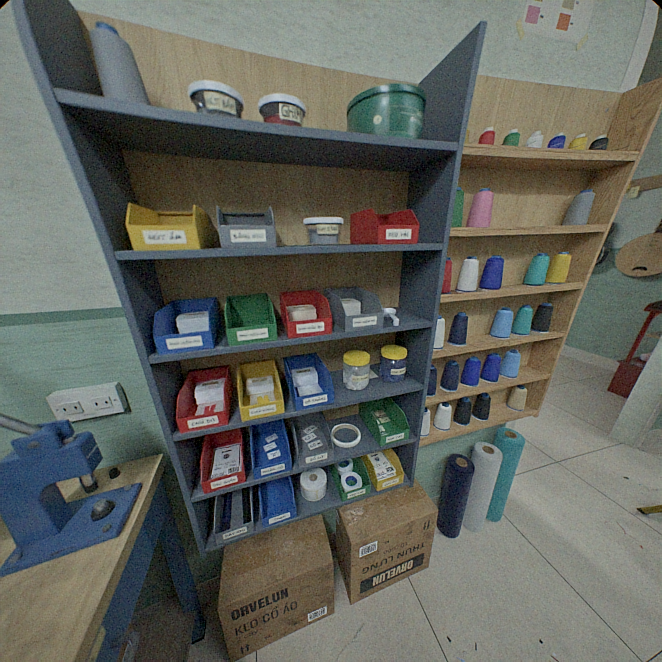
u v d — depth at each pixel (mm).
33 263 506
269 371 723
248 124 391
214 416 547
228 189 547
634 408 1644
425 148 484
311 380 708
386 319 658
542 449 1652
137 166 493
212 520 735
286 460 653
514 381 943
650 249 2230
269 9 484
